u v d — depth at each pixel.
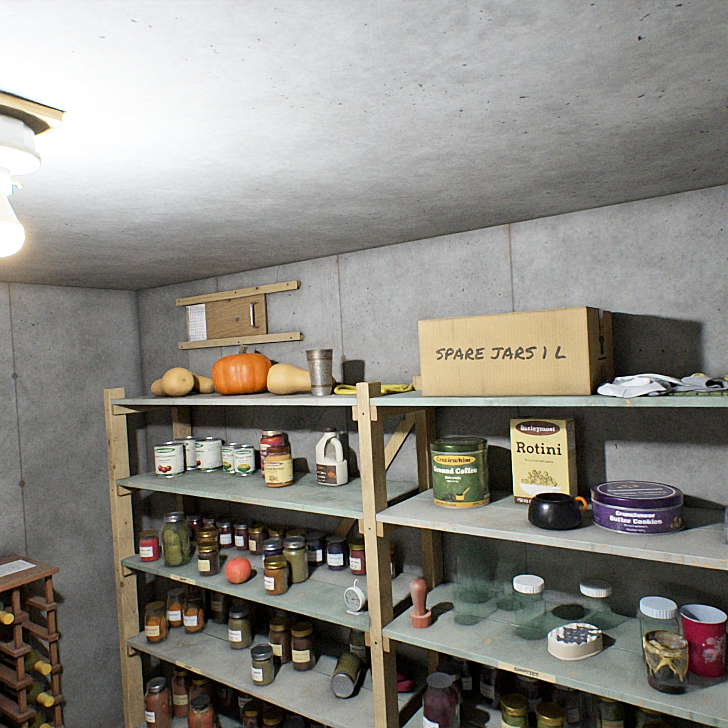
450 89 0.774
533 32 0.644
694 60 0.730
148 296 2.575
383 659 1.497
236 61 0.672
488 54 0.687
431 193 1.276
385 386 1.841
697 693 1.152
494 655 1.336
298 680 1.816
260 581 1.863
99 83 0.706
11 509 2.159
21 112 0.739
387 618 1.520
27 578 1.896
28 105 0.740
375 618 1.502
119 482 2.129
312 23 0.604
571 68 0.733
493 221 1.590
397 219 1.504
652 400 1.111
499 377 1.323
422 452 1.739
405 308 1.834
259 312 2.174
